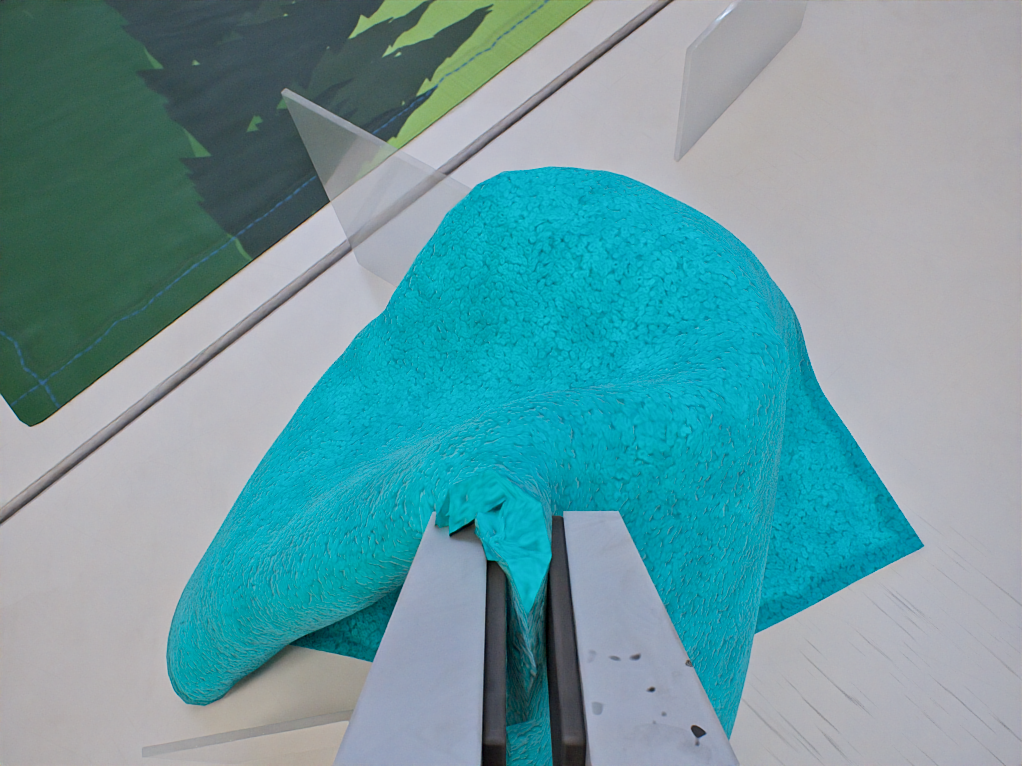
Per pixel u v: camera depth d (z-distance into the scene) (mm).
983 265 209
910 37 243
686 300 139
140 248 234
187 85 259
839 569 179
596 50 252
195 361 219
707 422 119
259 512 151
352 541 112
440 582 87
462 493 93
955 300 206
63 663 188
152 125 254
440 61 254
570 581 88
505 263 148
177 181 243
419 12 264
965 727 166
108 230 238
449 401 156
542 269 145
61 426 214
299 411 176
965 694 169
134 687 184
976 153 224
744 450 125
